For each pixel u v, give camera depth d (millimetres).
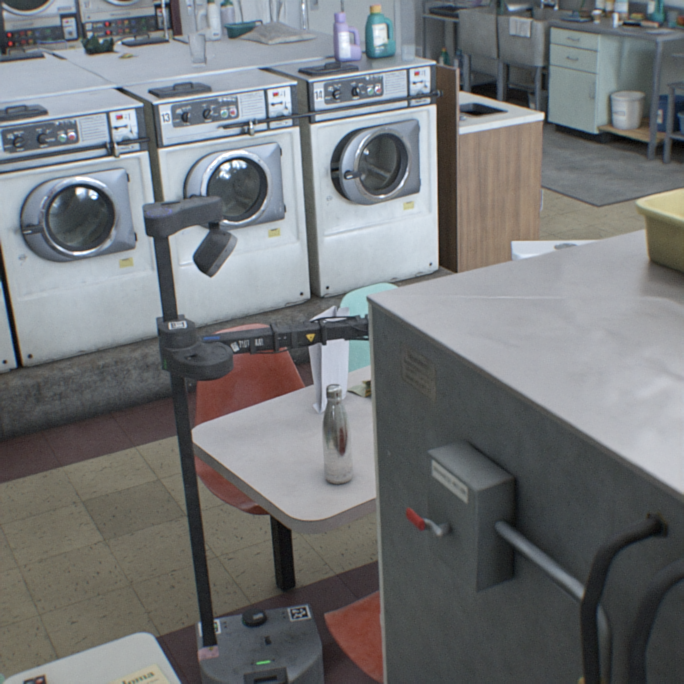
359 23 10856
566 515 1413
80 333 4740
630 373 1473
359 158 5000
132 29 9833
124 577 3661
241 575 3638
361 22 10862
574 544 1412
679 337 1573
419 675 1944
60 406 4674
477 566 1520
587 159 8313
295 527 2584
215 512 4003
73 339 4735
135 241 4692
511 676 1639
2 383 4553
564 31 8710
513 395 1461
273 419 3039
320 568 3651
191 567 3694
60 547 3845
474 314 1691
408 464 1789
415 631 1916
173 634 3374
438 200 5614
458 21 10354
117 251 4668
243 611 3460
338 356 3048
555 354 1541
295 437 2937
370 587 3541
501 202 5584
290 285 5143
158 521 3967
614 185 7633
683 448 1283
